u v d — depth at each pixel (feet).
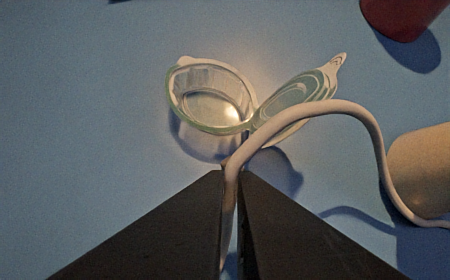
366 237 0.595
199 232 0.166
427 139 0.486
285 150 0.663
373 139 0.424
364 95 0.710
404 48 0.767
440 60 0.758
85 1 0.832
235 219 0.614
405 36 0.739
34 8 0.837
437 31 0.799
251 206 0.220
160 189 0.635
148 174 0.646
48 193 0.630
